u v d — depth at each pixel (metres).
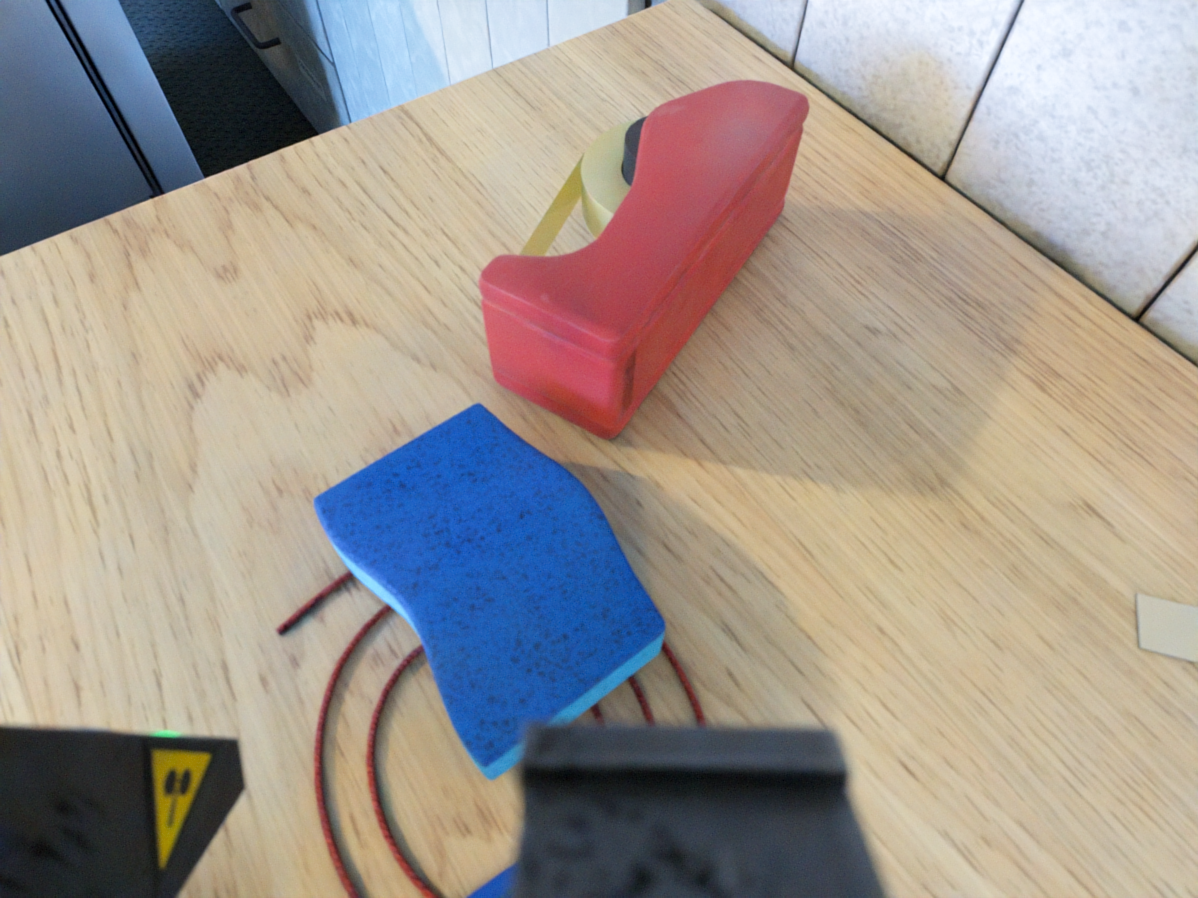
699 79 0.420
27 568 0.276
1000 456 0.297
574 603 0.236
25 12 0.900
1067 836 0.230
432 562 0.244
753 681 0.254
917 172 0.381
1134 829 0.231
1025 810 0.233
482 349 0.325
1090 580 0.271
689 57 0.431
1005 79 0.342
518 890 0.053
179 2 1.831
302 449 0.300
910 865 0.226
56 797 0.102
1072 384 0.314
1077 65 0.315
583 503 0.254
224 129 1.590
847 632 0.262
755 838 0.057
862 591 0.269
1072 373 0.317
